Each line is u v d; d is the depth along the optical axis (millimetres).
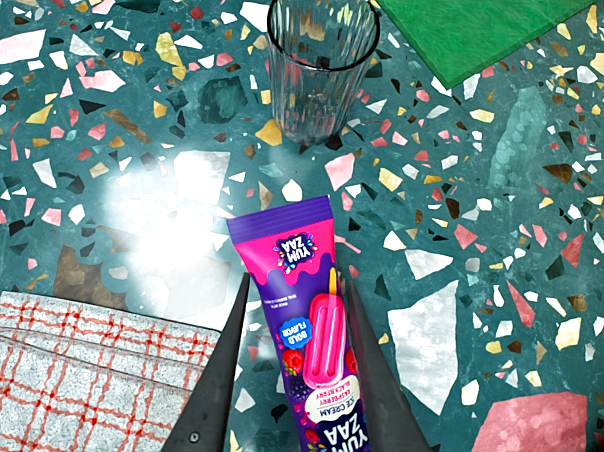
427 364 246
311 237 180
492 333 255
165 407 211
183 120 272
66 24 282
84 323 225
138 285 241
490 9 323
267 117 279
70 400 207
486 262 267
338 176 272
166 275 244
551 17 327
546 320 261
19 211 245
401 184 276
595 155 299
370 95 291
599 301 268
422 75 301
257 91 283
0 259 236
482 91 303
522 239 274
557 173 291
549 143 297
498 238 273
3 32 275
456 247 268
